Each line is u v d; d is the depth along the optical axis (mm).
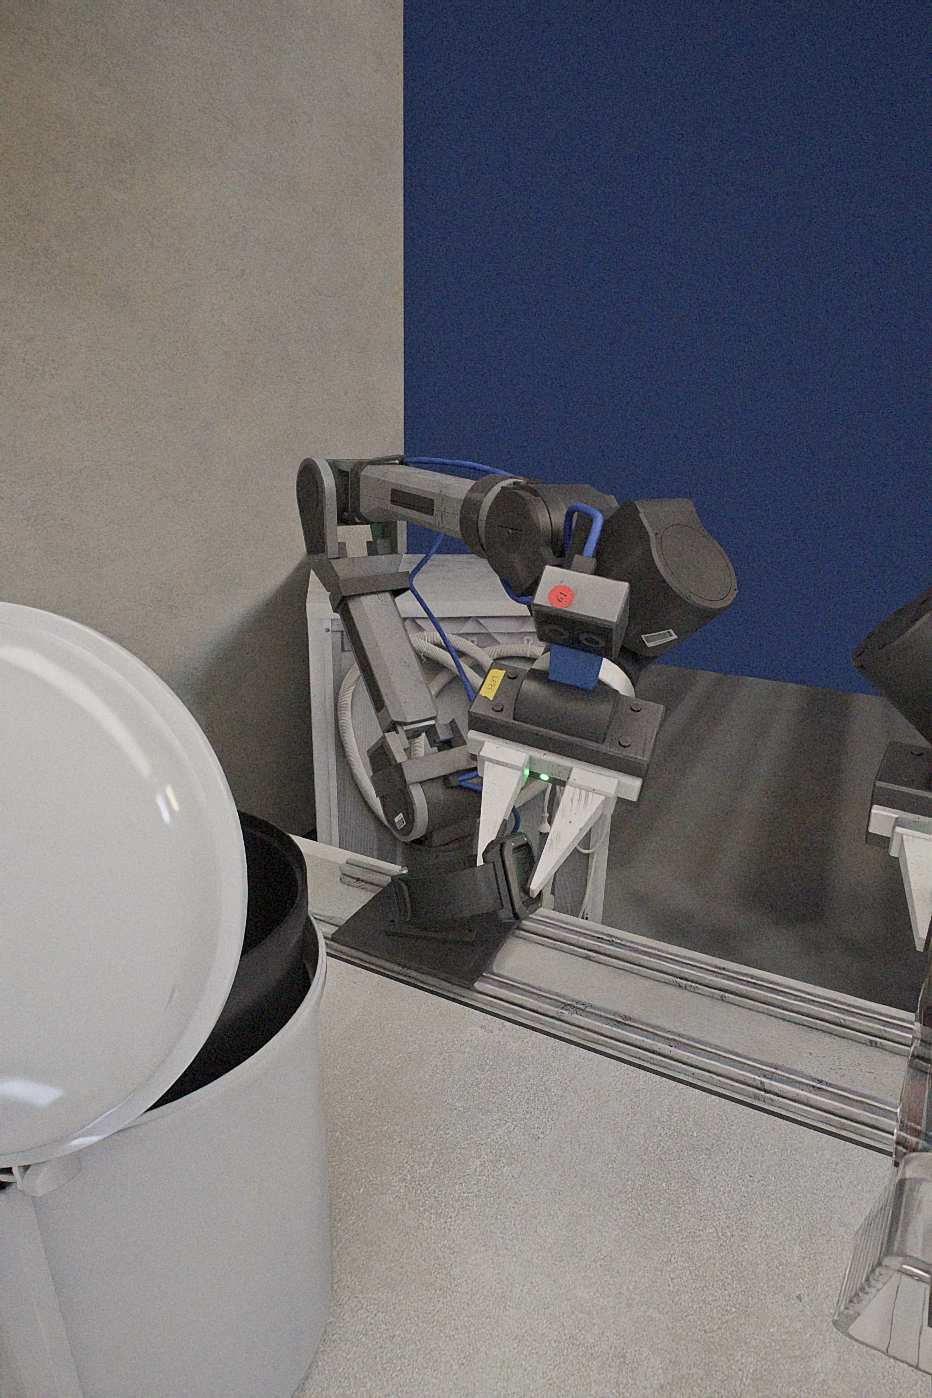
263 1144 289
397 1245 434
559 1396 363
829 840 2377
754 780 2803
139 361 1423
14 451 1242
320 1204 346
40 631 221
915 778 387
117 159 1311
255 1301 305
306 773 2101
